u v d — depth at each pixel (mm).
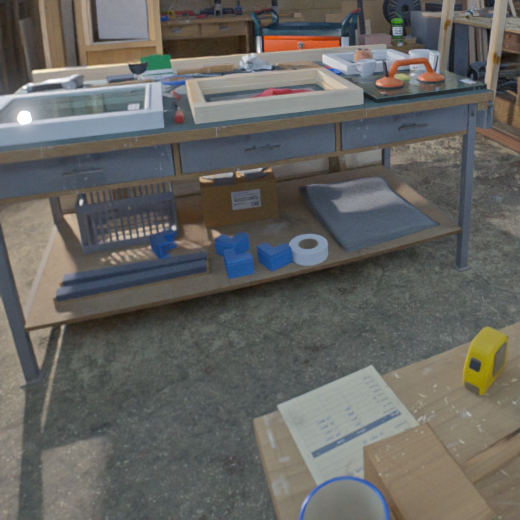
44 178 1366
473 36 6452
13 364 1497
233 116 1596
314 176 2696
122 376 1495
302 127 1718
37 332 1659
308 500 393
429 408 598
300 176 2936
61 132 1362
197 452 1244
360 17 5635
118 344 1639
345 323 1822
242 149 1636
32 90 1908
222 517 1070
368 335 1757
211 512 1080
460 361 682
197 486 1145
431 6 5239
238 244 1880
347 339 1734
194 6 5071
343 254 1934
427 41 5073
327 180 2647
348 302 1951
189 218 2181
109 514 1053
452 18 4636
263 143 1665
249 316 1842
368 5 5945
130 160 1475
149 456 1219
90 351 1592
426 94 1893
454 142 3877
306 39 3545
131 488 1124
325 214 2210
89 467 1169
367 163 3147
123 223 1899
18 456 1177
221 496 1123
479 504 416
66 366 1513
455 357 690
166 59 2268
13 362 1506
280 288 2032
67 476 1138
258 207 2179
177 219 2166
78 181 1413
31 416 1306
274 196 2199
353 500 419
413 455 469
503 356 642
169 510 1077
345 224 2125
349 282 2089
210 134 1523
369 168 2817
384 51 2703
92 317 1495
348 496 419
